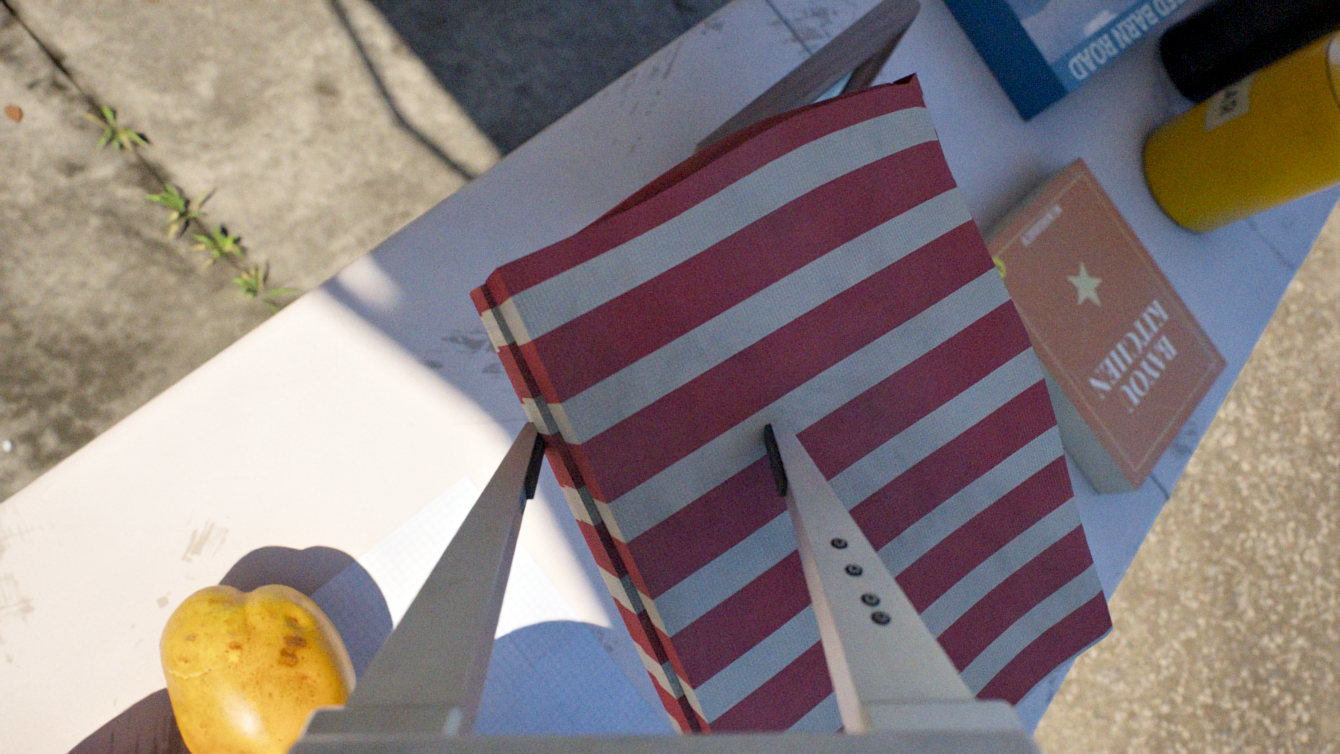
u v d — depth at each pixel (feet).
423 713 0.401
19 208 3.453
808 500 0.589
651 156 1.849
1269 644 5.747
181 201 3.652
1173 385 2.174
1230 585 5.730
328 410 1.471
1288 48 2.368
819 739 0.330
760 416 0.704
